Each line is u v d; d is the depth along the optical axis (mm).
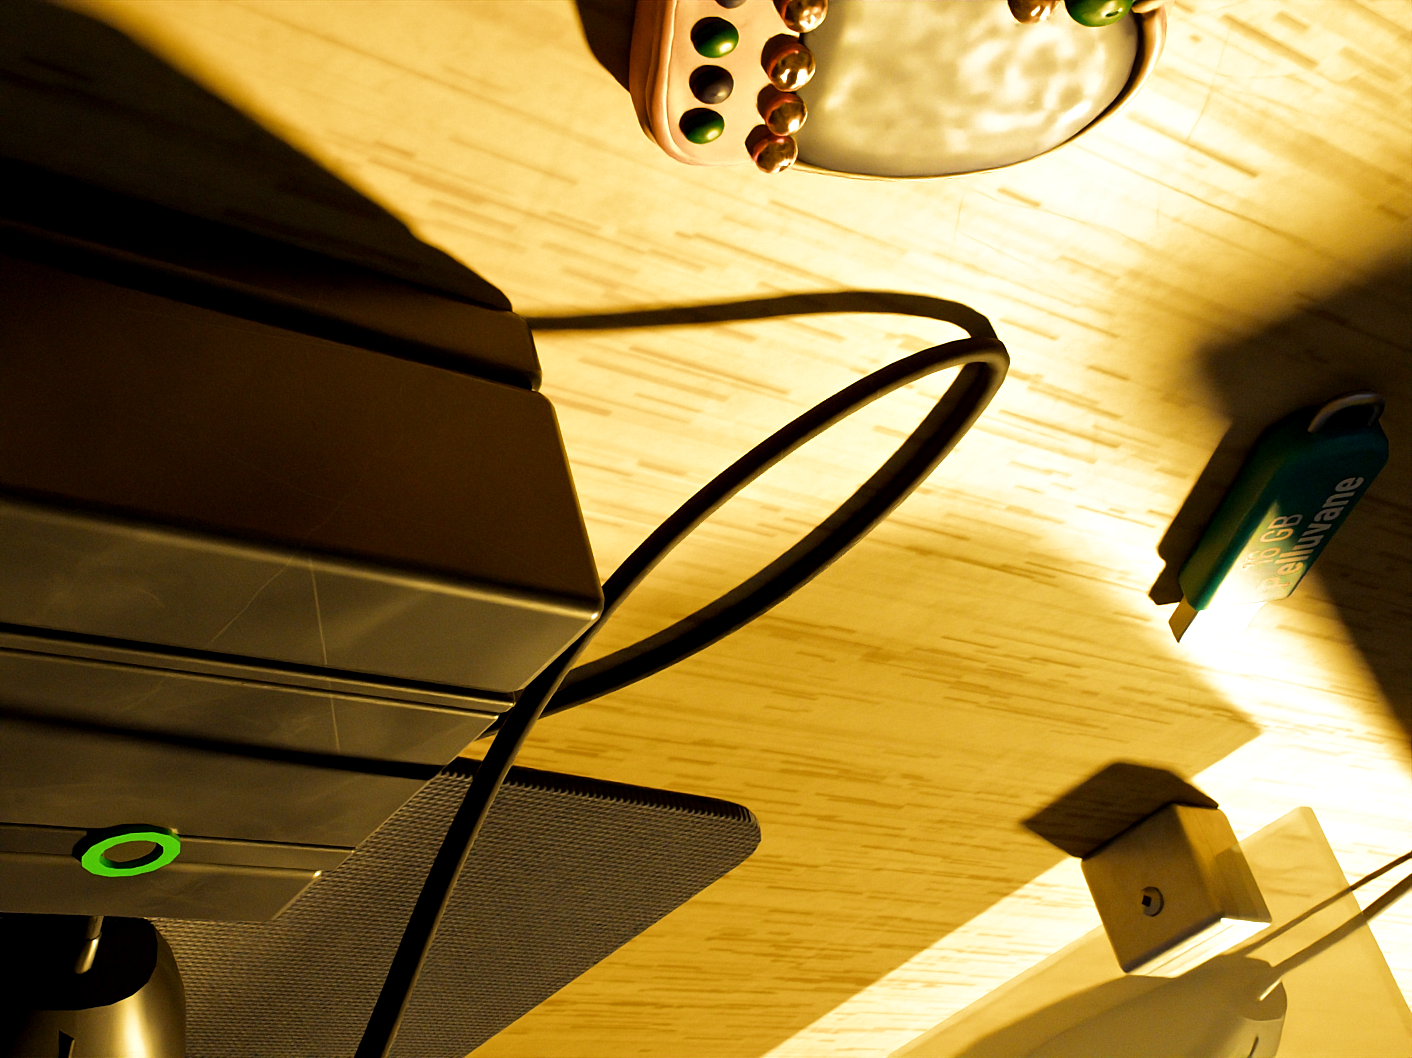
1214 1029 496
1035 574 309
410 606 193
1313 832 438
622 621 290
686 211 219
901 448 270
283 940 345
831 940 422
